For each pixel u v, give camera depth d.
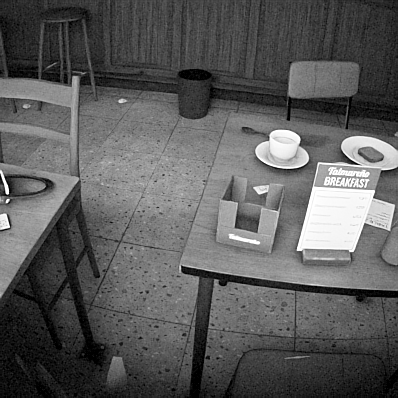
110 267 1.699
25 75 3.561
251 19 3.000
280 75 3.174
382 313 1.485
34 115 2.943
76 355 1.272
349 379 0.785
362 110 3.204
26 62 3.462
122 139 2.695
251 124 1.288
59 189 0.933
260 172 1.049
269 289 1.636
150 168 2.411
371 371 0.801
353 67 1.753
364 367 0.816
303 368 0.832
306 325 1.460
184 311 1.517
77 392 1.123
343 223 0.744
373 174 0.689
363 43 2.934
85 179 2.269
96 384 1.170
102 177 2.298
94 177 2.292
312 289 0.720
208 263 0.759
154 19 3.127
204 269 0.746
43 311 1.175
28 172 0.984
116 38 3.247
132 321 1.452
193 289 1.623
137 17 3.139
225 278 0.746
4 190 0.823
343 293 0.713
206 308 0.851
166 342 1.376
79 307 1.146
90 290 1.570
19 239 0.769
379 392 0.738
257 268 0.752
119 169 2.381
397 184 1.021
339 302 1.561
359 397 0.730
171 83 3.377
